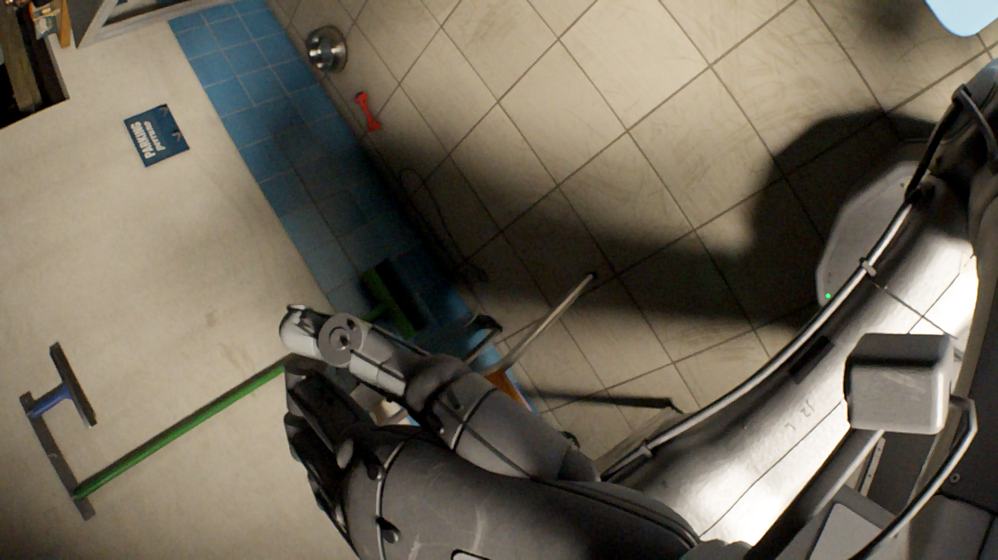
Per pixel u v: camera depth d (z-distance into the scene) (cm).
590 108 159.7
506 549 17.6
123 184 180.9
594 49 150.1
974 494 12.4
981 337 16.3
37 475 138.3
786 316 145.9
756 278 147.7
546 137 174.3
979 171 23.3
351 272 213.8
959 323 27.2
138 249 177.5
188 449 166.0
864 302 30.1
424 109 202.4
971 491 12.6
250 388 177.4
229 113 209.8
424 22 184.1
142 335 169.9
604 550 16.5
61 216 166.0
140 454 153.6
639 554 16.3
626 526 16.9
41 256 158.8
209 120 205.1
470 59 179.3
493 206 201.3
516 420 19.7
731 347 161.9
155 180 187.5
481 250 214.7
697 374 174.2
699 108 138.3
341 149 229.5
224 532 162.5
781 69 119.1
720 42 126.3
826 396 31.6
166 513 155.6
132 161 184.9
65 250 163.9
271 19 233.8
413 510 18.9
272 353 190.1
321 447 24.8
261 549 166.2
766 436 33.6
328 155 225.4
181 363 173.7
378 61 206.5
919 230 27.7
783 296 144.1
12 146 161.7
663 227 161.2
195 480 163.8
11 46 179.1
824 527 43.2
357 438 20.8
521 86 171.6
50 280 158.5
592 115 160.4
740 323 156.7
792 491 33.7
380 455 19.9
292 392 24.9
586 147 166.6
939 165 26.9
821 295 111.0
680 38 132.7
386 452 19.9
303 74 232.4
